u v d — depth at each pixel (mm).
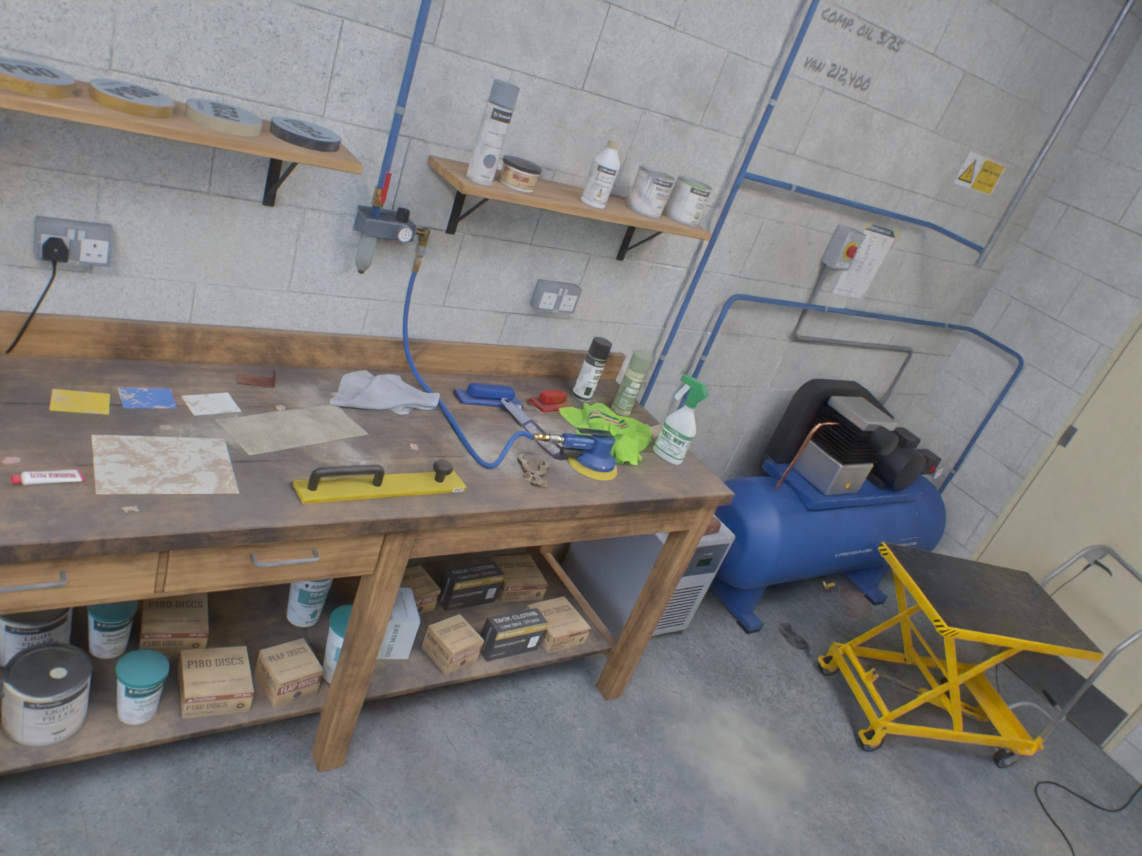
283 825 2079
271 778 2177
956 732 3091
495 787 2389
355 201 2124
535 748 2559
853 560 3524
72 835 1888
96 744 1902
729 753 2818
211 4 1726
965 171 3350
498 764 2461
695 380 2445
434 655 2468
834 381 3420
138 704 1937
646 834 2424
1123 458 3519
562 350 2733
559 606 2787
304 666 2180
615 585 3060
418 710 2532
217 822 2029
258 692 2174
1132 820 3234
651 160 2530
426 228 2222
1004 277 3919
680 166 2599
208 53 1773
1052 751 3450
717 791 2656
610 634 2887
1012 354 3835
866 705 3075
